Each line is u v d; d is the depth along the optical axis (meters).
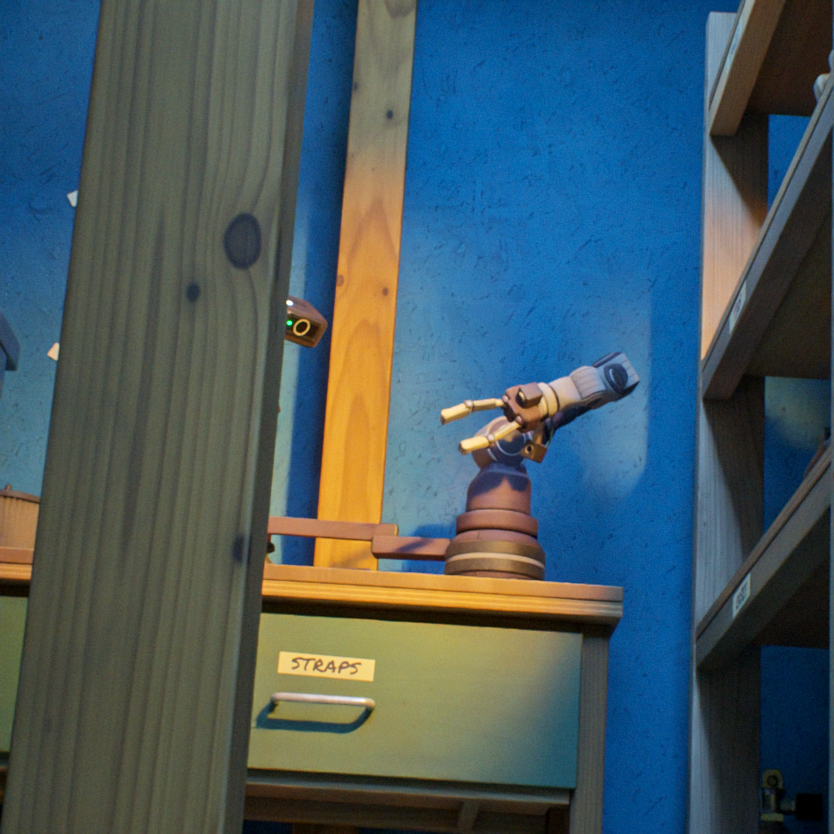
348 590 2.359
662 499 3.044
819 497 1.869
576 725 2.343
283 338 0.946
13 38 3.250
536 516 3.034
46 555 0.836
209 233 0.877
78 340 0.863
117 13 0.907
